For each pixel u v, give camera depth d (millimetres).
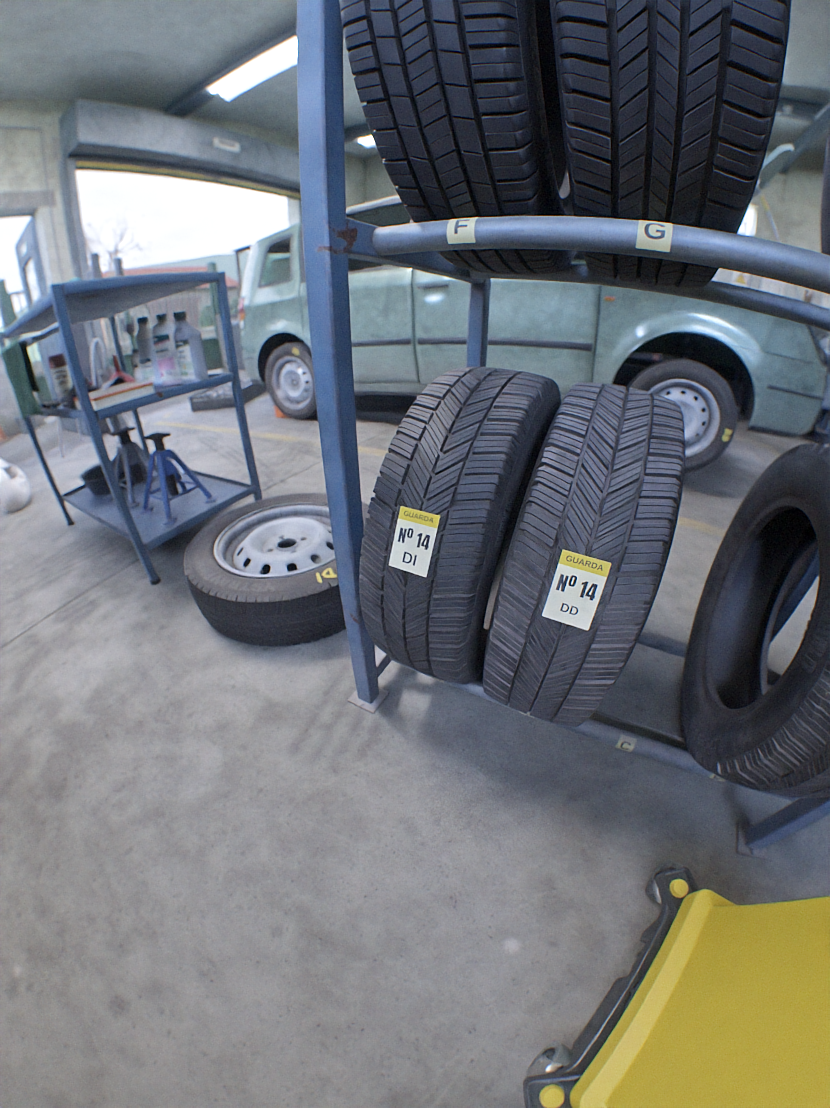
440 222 322
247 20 1089
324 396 412
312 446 2156
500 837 540
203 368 1039
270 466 1903
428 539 436
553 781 618
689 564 1177
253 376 2714
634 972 297
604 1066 189
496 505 425
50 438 3034
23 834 451
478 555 424
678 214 225
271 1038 284
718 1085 105
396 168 275
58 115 1305
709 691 569
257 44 1352
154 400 908
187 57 1307
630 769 621
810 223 2219
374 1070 259
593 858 495
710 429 1501
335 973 368
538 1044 279
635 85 138
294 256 2016
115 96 1472
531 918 428
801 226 2292
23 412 892
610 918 412
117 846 479
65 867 426
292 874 486
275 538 1063
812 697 287
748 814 505
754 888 397
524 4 125
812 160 1814
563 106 185
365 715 747
